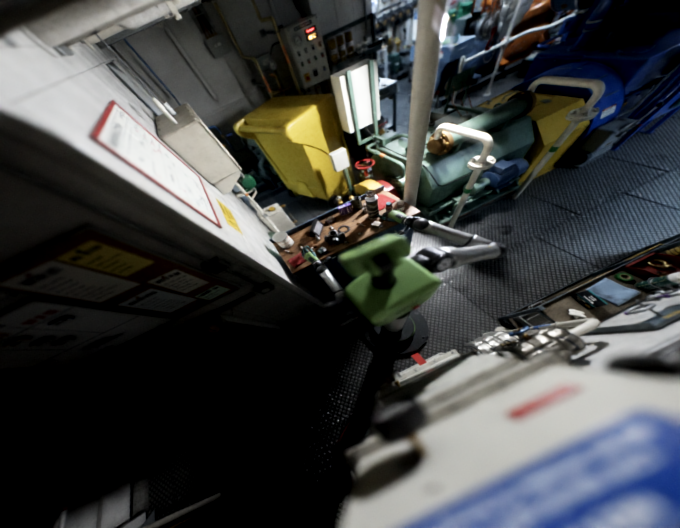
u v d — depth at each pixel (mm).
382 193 1573
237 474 1503
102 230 594
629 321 935
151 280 824
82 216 552
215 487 1494
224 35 2186
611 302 1119
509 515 168
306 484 1380
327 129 2024
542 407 284
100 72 1003
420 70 803
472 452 266
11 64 440
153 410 1923
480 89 3516
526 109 1576
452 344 1604
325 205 2904
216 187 1449
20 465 1302
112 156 530
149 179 618
